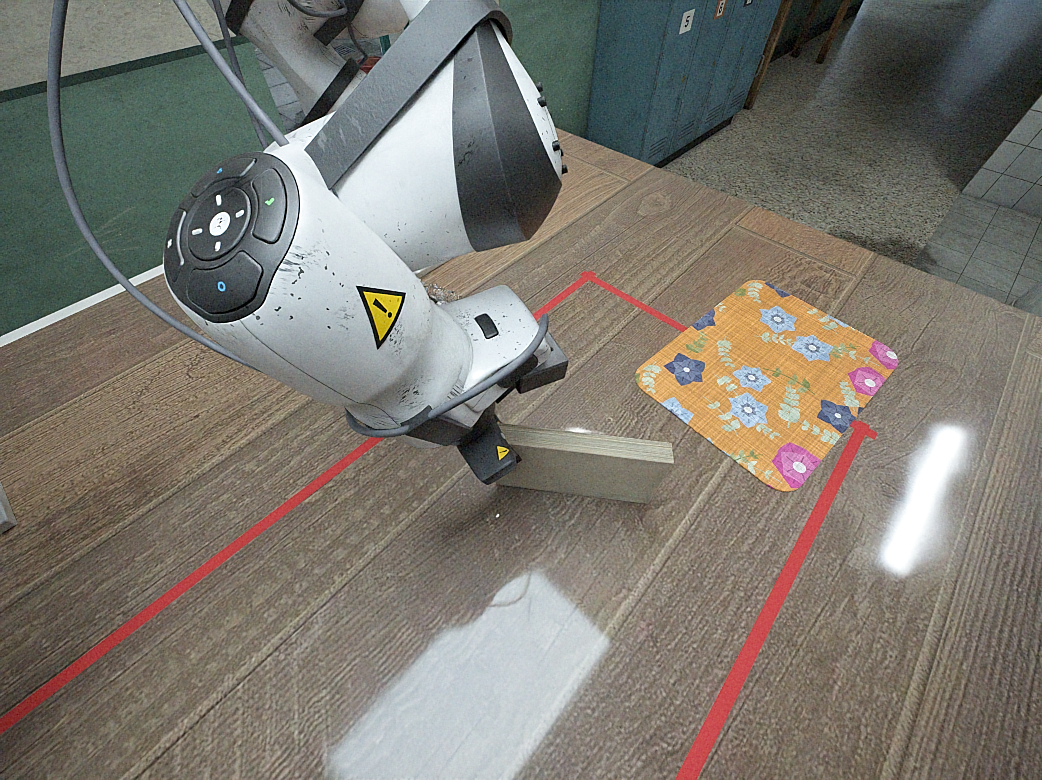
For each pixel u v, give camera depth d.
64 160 0.264
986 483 0.516
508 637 0.420
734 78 2.754
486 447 0.342
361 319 0.191
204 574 0.454
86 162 1.172
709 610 0.434
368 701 0.390
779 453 0.537
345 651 0.413
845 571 0.456
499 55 0.212
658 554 0.467
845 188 2.659
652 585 0.448
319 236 0.170
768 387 0.598
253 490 0.510
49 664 0.406
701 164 2.835
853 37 4.385
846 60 3.990
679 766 0.364
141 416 0.571
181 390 0.596
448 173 0.219
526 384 0.335
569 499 0.503
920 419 0.569
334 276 0.177
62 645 0.416
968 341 0.652
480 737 0.375
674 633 0.422
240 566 0.459
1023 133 2.333
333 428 0.560
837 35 4.423
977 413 0.575
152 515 0.492
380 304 0.198
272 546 0.471
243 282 0.164
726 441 0.547
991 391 0.597
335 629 0.424
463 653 0.412
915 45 4.241
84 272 1.296
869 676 0.401
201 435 0.554
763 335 0.656
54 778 0.359
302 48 0.562
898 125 3.182
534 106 0.221
